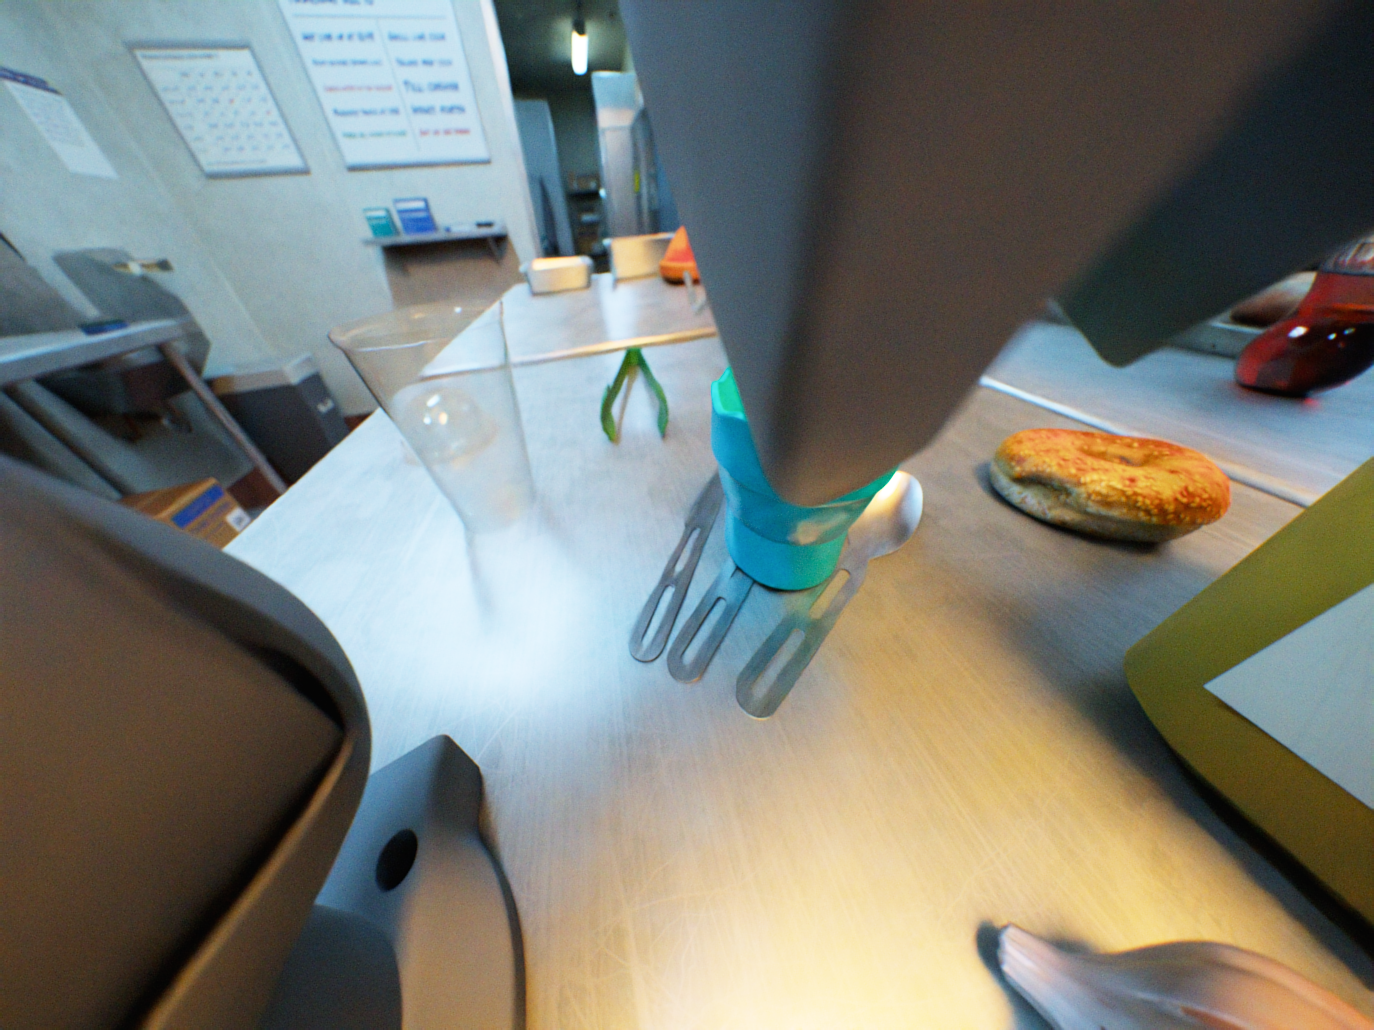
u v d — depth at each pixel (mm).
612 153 3547
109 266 1481
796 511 139
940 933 92
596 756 128
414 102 1925
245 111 1798
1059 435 208
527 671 155
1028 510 204
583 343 594
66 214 1492
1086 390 326
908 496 205
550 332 677
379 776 101
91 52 1603
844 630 159
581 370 481
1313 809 85
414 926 82
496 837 113
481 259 2370
